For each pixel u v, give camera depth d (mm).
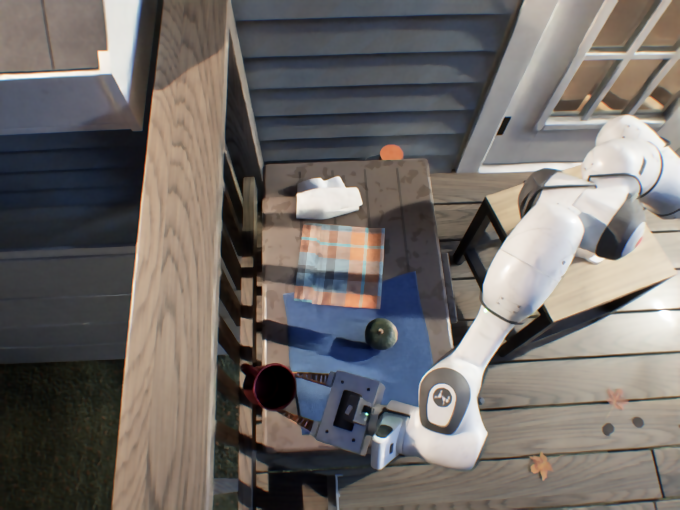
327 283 1250
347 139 1790
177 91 958
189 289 812
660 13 1364
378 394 975
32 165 1819
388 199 1343
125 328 3612
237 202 1716
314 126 1709
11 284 2757
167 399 748
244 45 1373
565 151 1951
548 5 1290
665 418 1664
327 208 1302
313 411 1141
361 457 1614
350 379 989
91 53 905
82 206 2113
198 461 717
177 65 981
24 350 4039
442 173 2005
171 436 729
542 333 1472
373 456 887
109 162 1830
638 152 899
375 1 1265
